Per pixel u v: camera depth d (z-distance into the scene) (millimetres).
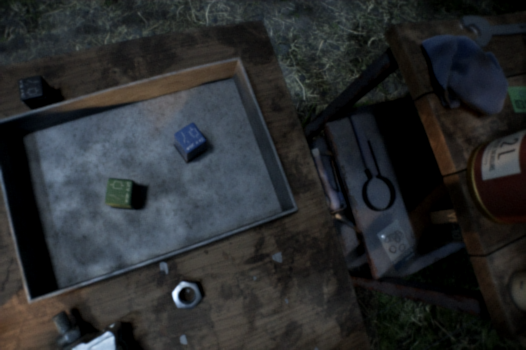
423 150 936
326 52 1501
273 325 361
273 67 438
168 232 358
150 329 333
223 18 1426
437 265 1374
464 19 545
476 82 454
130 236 348
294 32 1489
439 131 483
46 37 1232
